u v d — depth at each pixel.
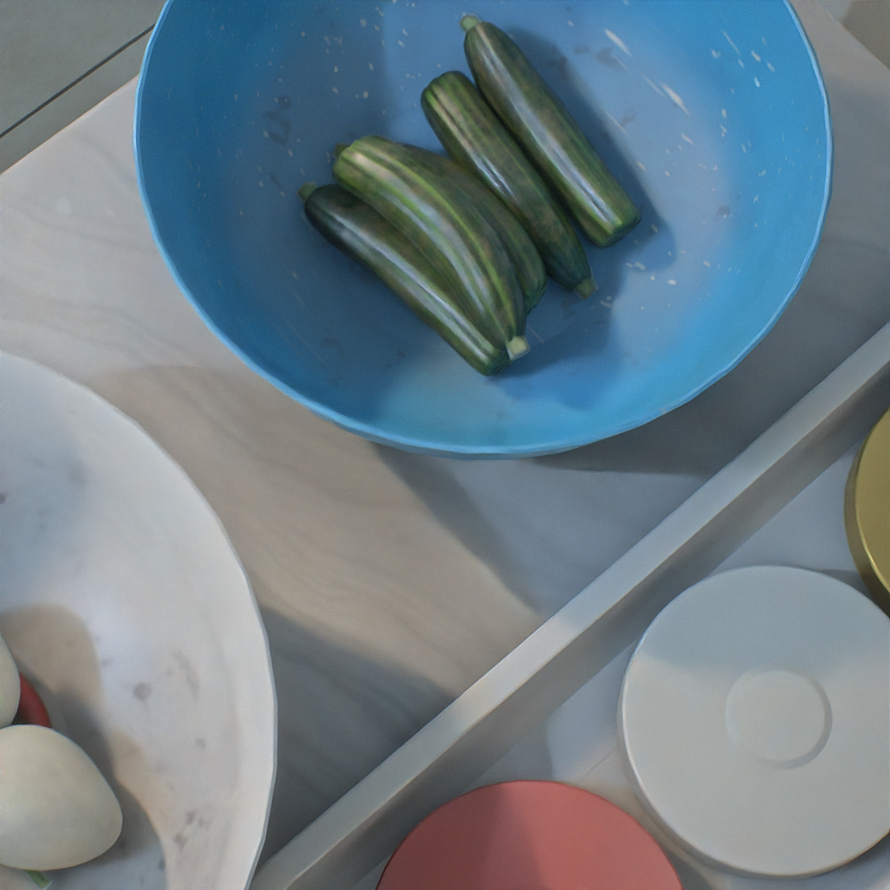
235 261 0.606
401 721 0.578
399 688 0.581
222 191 0.613
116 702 0.564
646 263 0.622
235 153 0.620
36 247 0.631
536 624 0.590
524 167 0.613
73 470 0.563
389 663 0.584
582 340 0.614
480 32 0.625
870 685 0.567
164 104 0.584
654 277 0.619
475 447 0.531
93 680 0.568
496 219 0.603
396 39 0.645
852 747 0.560
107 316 0.623
